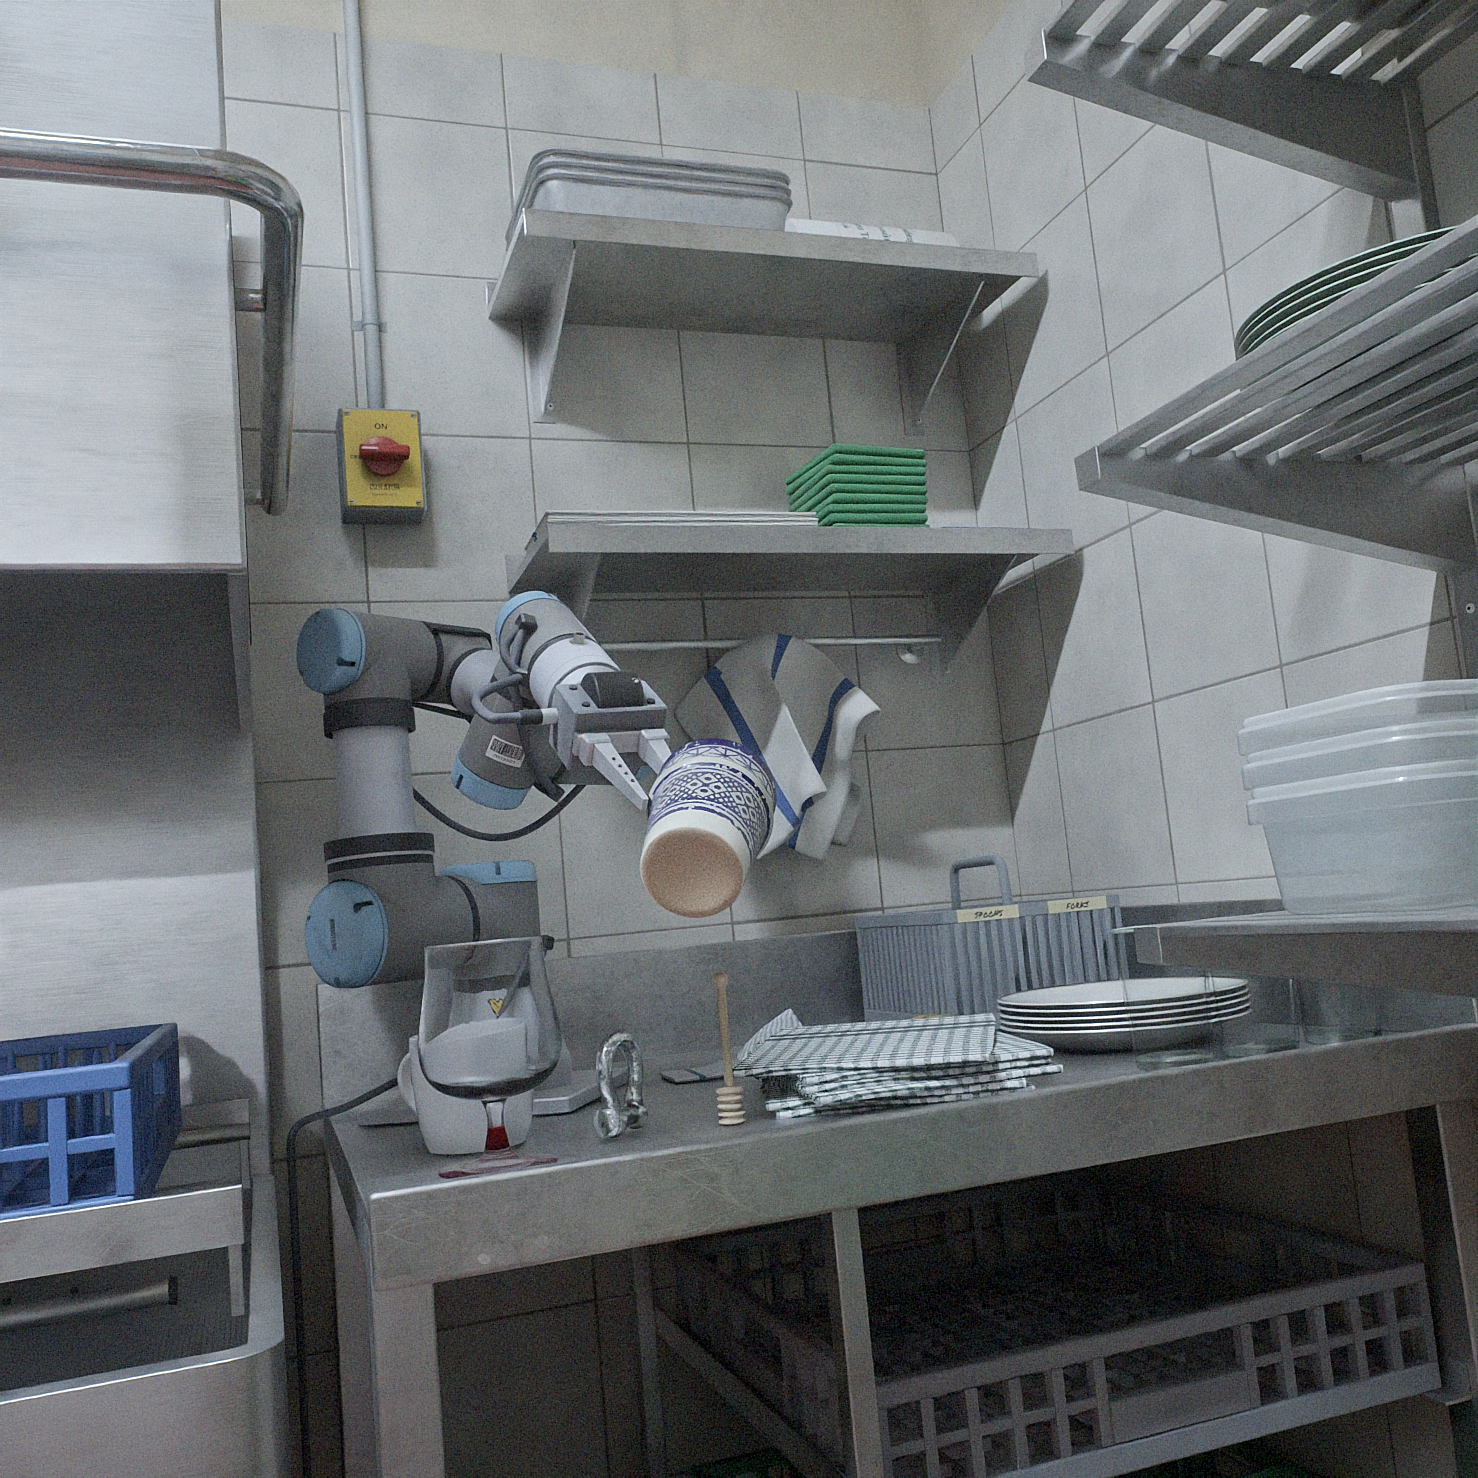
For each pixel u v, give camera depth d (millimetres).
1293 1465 1256
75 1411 713
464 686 1219
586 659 962
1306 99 1078
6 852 1319
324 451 1547
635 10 1763
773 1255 1430
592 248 1486
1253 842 1347
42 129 802
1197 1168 1452
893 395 1807
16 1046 1225
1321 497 1023
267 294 903
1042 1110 946
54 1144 799
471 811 1543
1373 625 1191
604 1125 971
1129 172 1483
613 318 1664
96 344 794
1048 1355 989
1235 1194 1396
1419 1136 1119
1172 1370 1165
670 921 1601
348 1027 1428
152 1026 1265
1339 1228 1262
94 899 1339
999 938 1511
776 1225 1442
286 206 798
